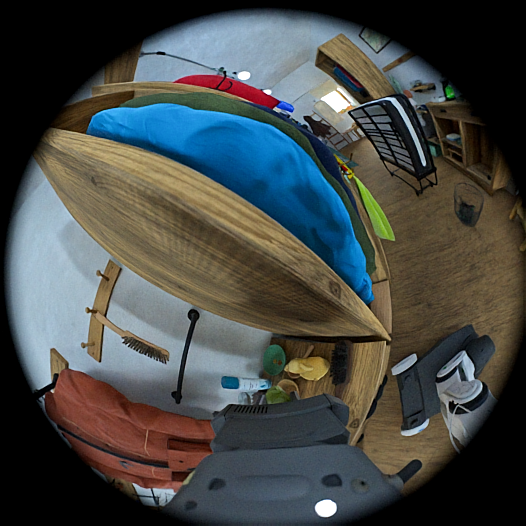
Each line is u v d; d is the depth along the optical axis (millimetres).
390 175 955
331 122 1640
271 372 426
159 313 330
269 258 65
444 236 327
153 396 186
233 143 54
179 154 55
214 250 67
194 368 341
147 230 61
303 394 297
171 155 53
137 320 269
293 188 84
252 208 65
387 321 565
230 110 52
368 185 1313
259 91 140
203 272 99
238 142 53
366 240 174
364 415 118
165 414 115
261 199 91
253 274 81
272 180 79
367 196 376
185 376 308
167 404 204
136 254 113
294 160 69
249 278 88
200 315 420
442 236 350
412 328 482
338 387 228
